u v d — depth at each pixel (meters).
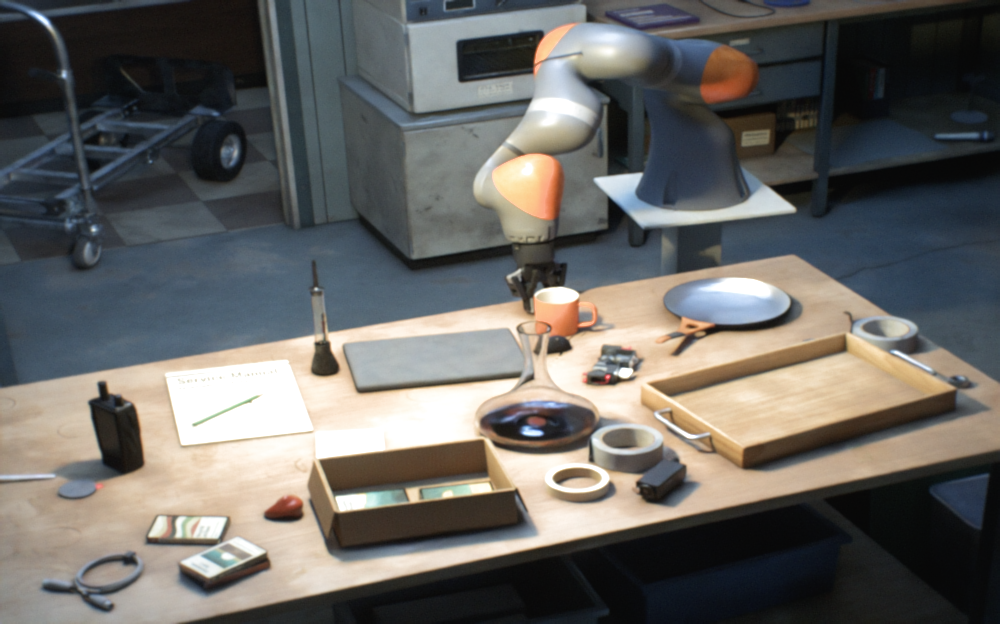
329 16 5.571
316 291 3.339
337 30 5.604
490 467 3.051
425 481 3.071
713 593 3.512
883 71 6.192
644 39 3.655
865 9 5.494
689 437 3.129
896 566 3.729
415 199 5.391
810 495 3.034
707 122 4.124
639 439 3.157
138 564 2.840
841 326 3.585
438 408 3.311
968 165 6.303
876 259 5.589
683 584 3.444
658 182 4.169
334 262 5.657
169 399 3.366
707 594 3.507
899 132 6.139
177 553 2.889
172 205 6.123
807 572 3.588
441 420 3.270
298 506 2.965
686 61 3.888
